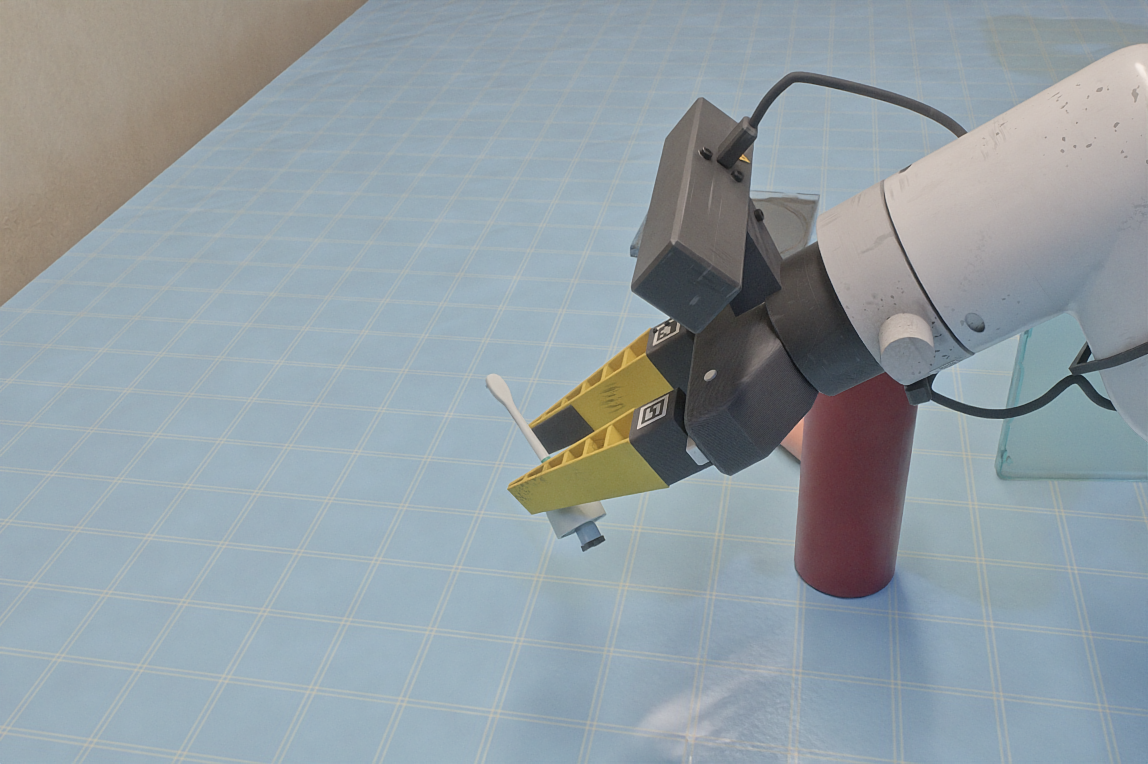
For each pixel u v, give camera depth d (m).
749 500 0.676
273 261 0.963
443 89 1.296
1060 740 0.525
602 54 1.370
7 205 1.034
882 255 0.406
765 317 0.451
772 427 0.436
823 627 0.590
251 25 1.442
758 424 0.433
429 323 0.865
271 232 1.010
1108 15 1.397
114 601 0.632
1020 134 0.388
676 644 0.585
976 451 0.704
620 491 0.480
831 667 0.568
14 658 0.600
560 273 0.921
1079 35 1.341
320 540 0.666
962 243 0.392
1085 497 0.664
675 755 0.529
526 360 0.816
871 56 1.316
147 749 0.547
